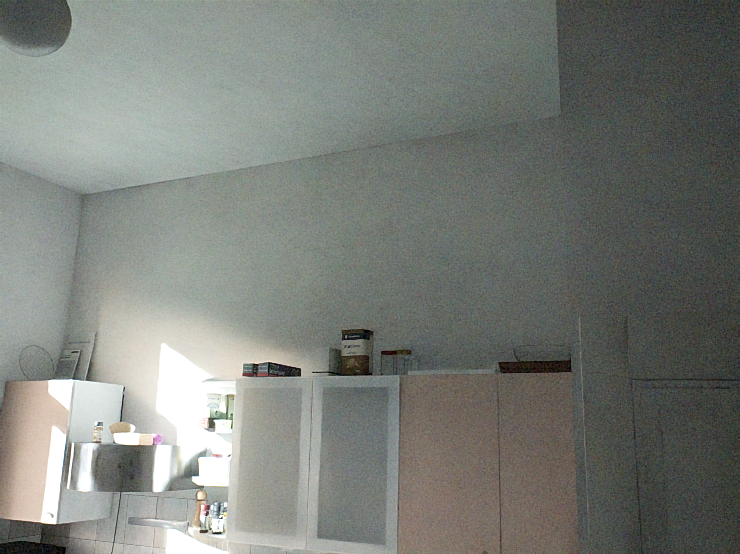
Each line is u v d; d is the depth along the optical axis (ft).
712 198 4.120
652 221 4.236
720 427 3.520
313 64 9.019
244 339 11.784
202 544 11.247
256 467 9.779
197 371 12.058
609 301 4.242
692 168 4.204
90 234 13.910
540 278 9.858
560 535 7.907
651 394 3.654
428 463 8.739
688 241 4.125
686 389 3.616
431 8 7.782
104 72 9.352
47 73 9.415
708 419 3.542
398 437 8.981
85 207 14.140
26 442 11.768
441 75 9.214
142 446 10.619
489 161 10.578
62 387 11.689
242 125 10.858
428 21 8.026
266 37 8.432
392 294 10.789
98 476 10.423
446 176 10.832
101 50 8.811
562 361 8.395
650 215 4.249
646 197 4.282
